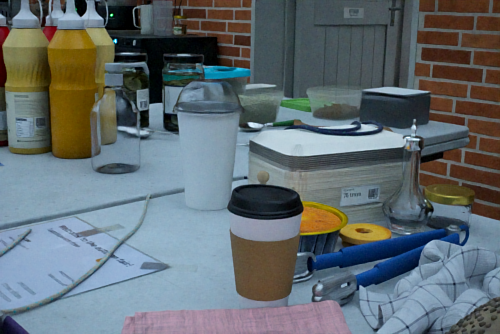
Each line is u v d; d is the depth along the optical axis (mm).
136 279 645
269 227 542
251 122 1459
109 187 970
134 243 743
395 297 554
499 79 2497
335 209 746
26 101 1145
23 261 680
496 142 2541
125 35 3588
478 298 484
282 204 543
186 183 873
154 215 844
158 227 799
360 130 880
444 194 800
